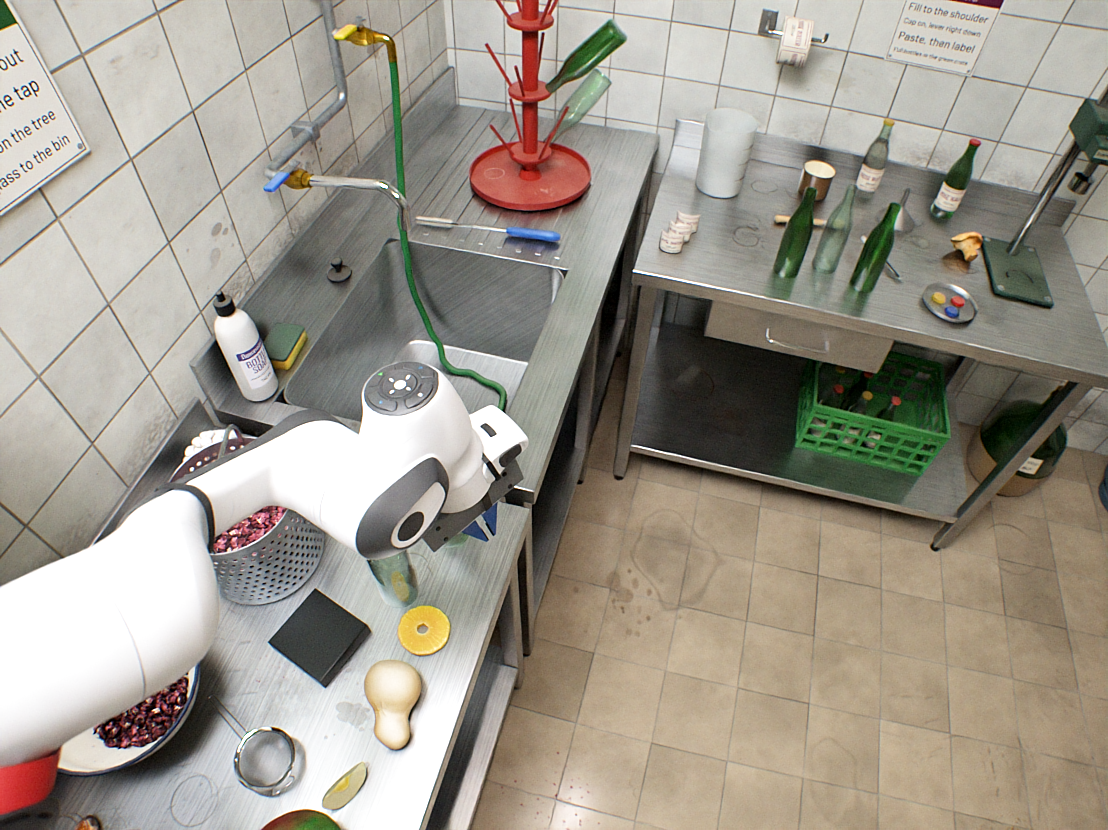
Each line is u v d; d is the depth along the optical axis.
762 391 2.194
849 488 1.964
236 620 0.980
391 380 0.608
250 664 0.938
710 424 2.101
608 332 2.341
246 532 0.955
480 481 0.710
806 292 1.502
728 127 1.693
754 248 1.596
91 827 0.773
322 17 1.251
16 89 0.709
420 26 1.659
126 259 0.935
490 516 0.844
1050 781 1.620
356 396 1.565
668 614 1.914
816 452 2.045
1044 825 1.555
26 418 0.822
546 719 1.717
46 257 0.802
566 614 1.906
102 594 0.389
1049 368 1.405
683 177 1.783
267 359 1.191
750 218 1.675
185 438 1.135
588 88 1.845
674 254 1.568
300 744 0.872
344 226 1.517
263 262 1.279
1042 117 1.564
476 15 1.758
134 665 0.391
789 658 1.836
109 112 0.841
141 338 1.002
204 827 0.797
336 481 0.594
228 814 0.809
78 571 0.394
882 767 1.646
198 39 0.960
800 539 2.079
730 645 1.858
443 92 1.859
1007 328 1.458
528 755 1.656
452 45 1.840
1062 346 1.429
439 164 1.752
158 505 0.495
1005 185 1.718
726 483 2.205
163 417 1.092
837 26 1.549
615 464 2.131
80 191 0.828
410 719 0.904
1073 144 1.386
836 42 1.577
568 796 1.596
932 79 1.576
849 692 1.774
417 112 1.733
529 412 1.231
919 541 2.080
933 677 1.799
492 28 1.776
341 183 1.124
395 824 0.816
